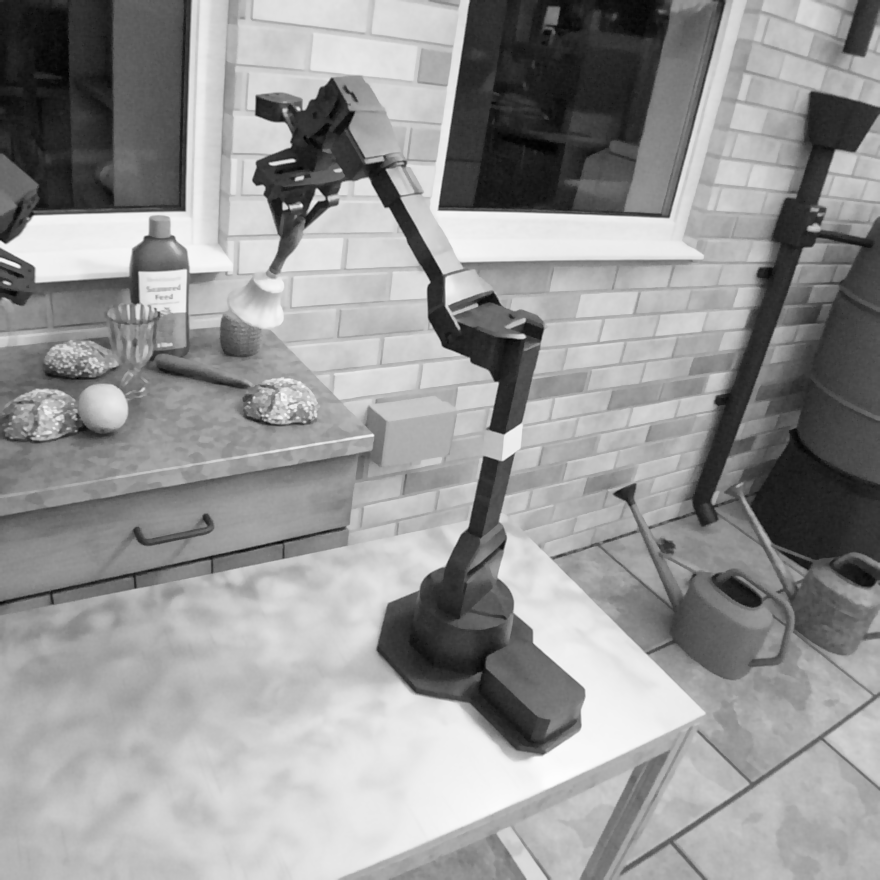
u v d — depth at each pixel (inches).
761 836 62.58
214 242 54.69
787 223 84.92
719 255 83.66
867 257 88.50
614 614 87.15
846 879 59.43
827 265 97.43
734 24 70.40
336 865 27.40
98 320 50.94
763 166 80.39
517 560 46.16
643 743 34.79
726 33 70.46
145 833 27.21
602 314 78.05
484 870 57.02
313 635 38.08
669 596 86.71
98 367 45.79
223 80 49.19
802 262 93.86
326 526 47.64
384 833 28.91
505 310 32.58
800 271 94.60
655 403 91.13
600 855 43.42
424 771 31.82
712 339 90.85
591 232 74.16
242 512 43.58
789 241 85.12
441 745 33.19
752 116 75.45
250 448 41.51
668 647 83.30
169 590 39.24
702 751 70.50
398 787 30.92
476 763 32.57
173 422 42.73
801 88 77.56
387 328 64.53
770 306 89.60
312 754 31.74
